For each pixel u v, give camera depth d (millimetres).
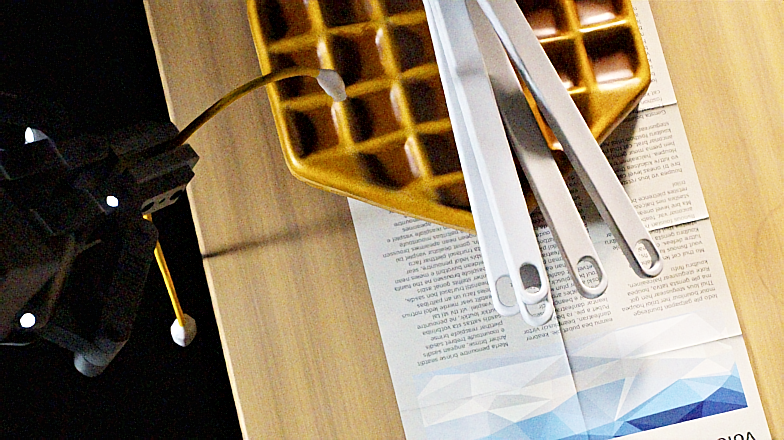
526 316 651
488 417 687
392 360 692
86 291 1480
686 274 696
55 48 1517
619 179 703
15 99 531
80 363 515
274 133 710
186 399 1463
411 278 697
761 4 717
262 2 682
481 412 688
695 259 697
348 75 680
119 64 1515
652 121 707
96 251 1486
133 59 1515
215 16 718
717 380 689
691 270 697
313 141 676
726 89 711
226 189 706
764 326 694
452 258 699
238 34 717
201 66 715
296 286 699
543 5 685
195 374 1467
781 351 692
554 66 682
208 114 557
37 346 1473
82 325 507
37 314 493
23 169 510
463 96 649
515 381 690
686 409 687
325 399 691
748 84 711
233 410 1467
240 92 556
